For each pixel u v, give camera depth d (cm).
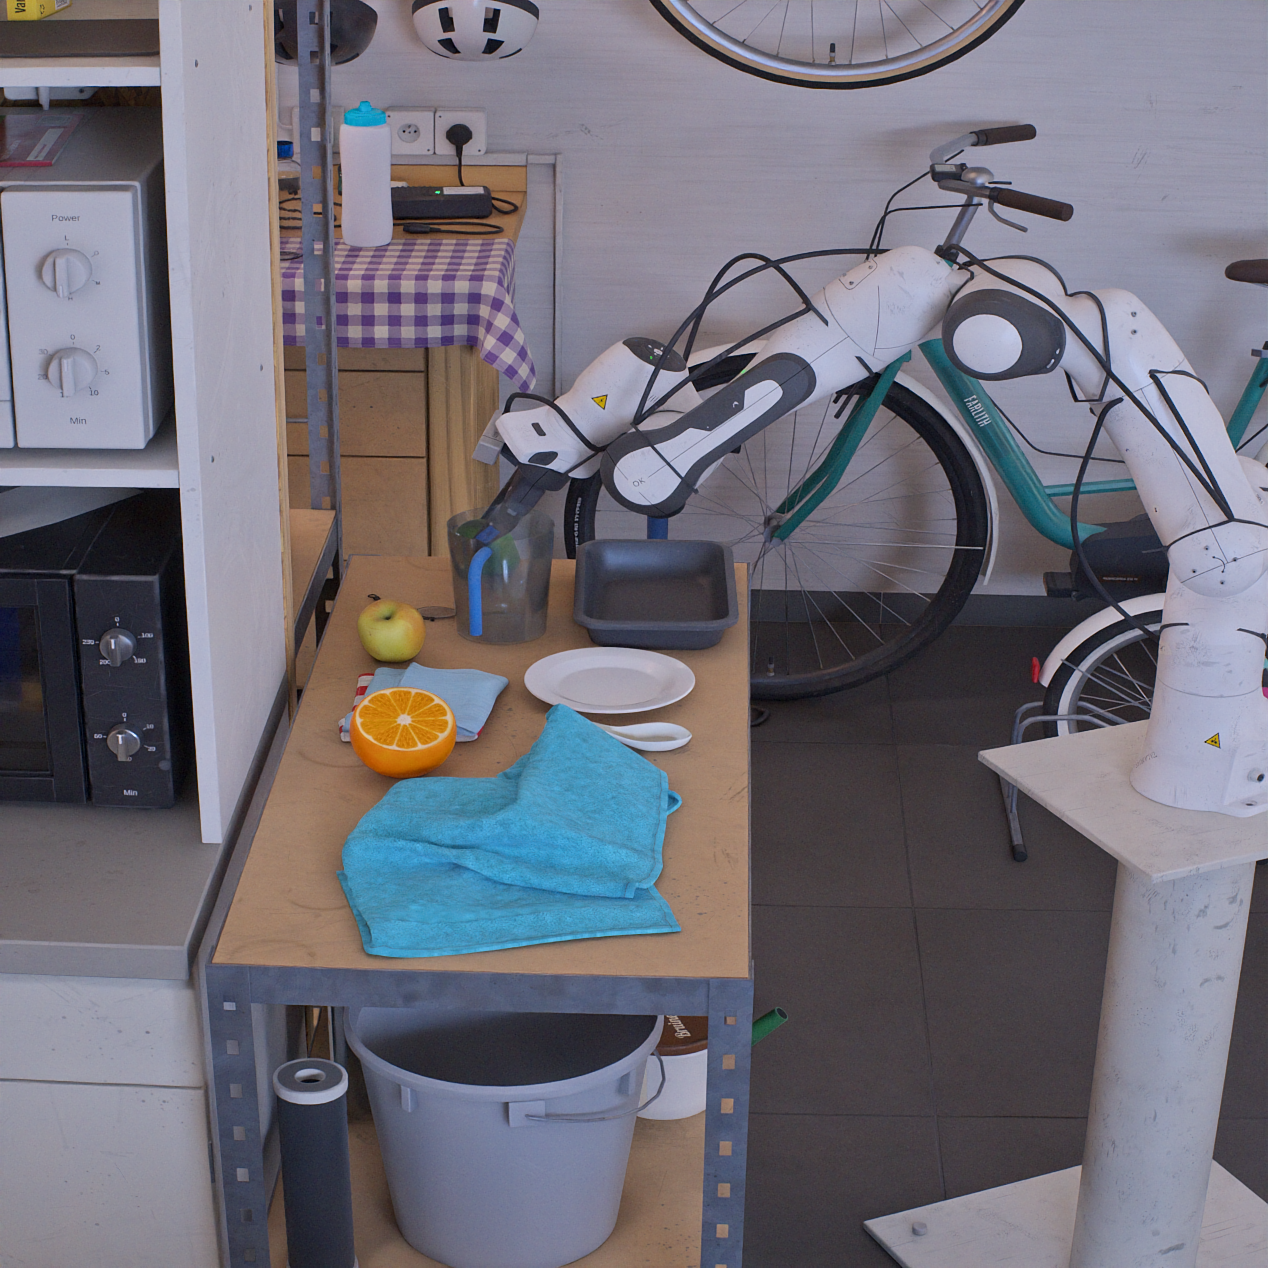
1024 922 426.6
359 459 462.9
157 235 248.7
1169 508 288.9
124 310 241.7
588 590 314.9
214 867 258.5
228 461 260.7
